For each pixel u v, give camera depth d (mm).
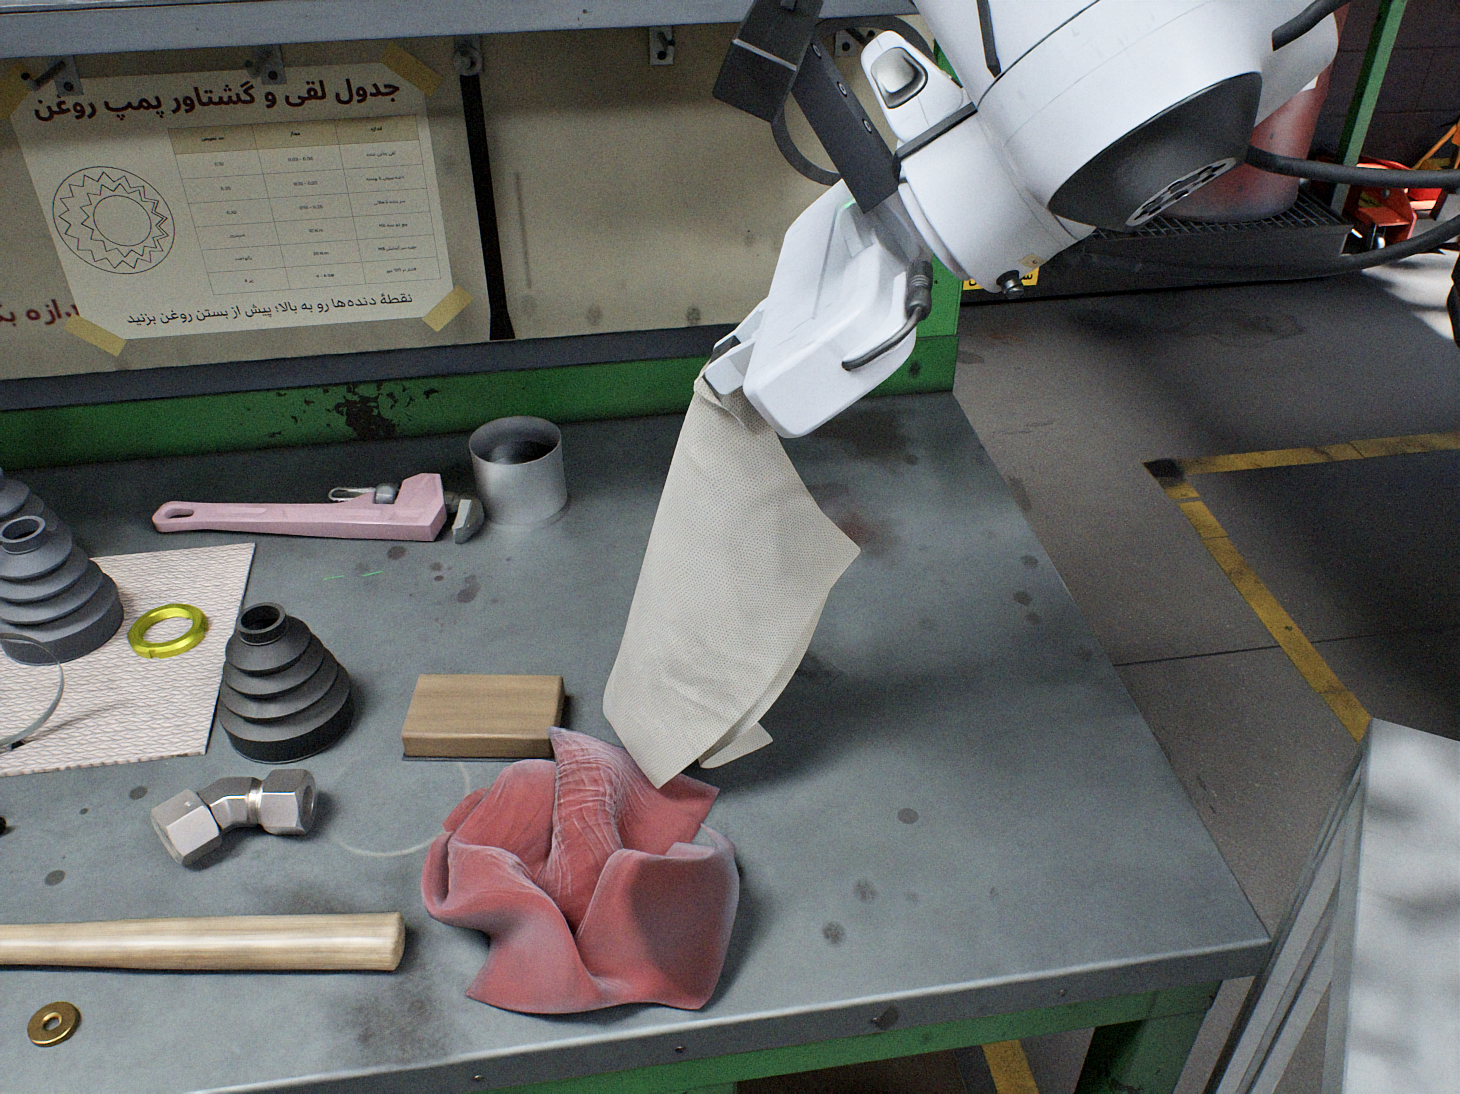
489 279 988
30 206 940
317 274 1008
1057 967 693
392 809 785
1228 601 2307
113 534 1018
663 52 942
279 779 757
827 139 567
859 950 702
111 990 682
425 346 1063
